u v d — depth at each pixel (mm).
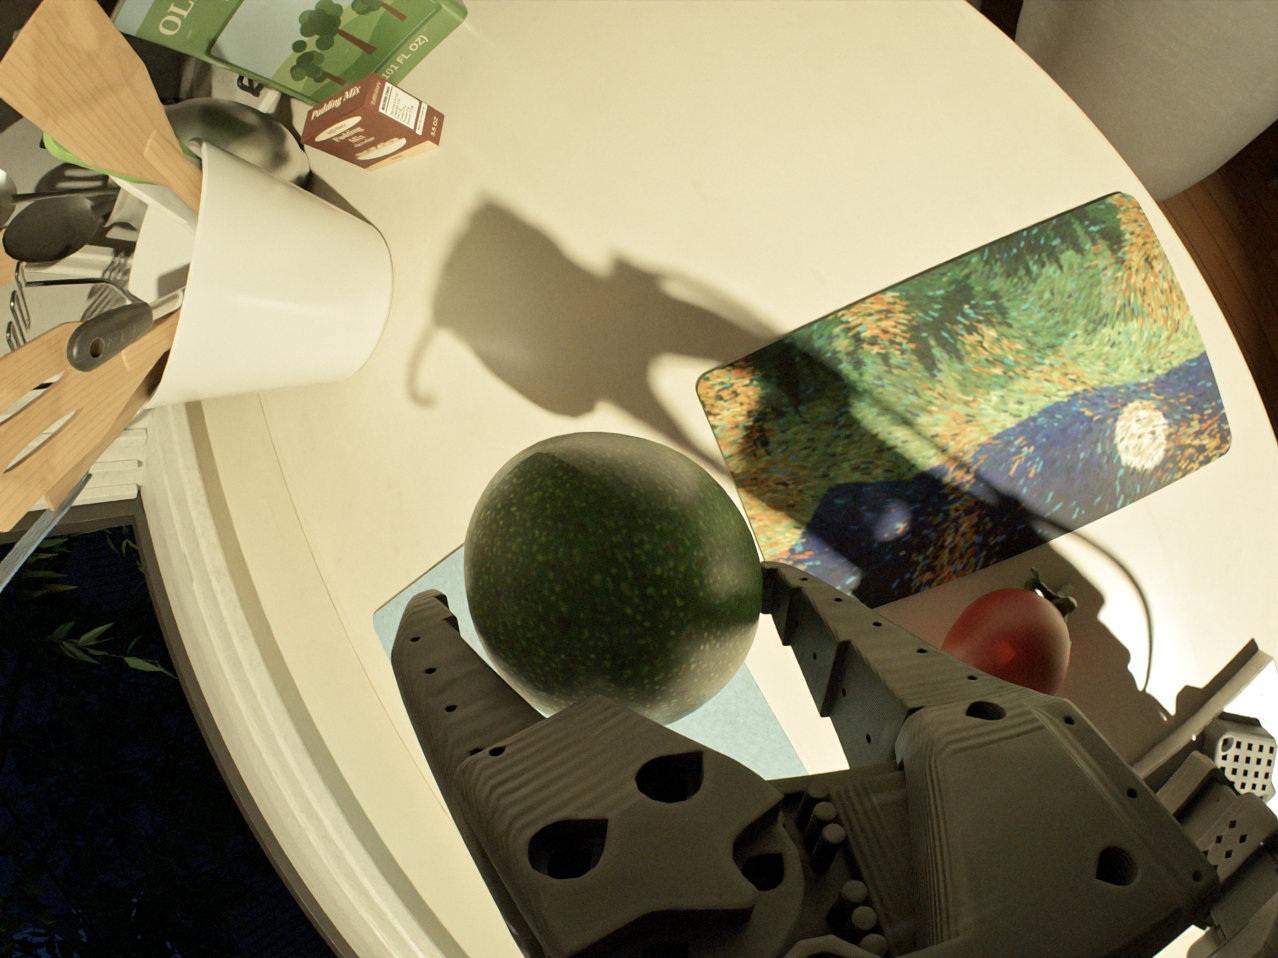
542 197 291
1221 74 230
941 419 212
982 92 181
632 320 275
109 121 115
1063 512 190
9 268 195
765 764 262
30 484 126
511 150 298
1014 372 195
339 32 263
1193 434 155
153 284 275
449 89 318
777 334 244
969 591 215
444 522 346
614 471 76
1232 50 185
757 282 245
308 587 403
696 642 75
